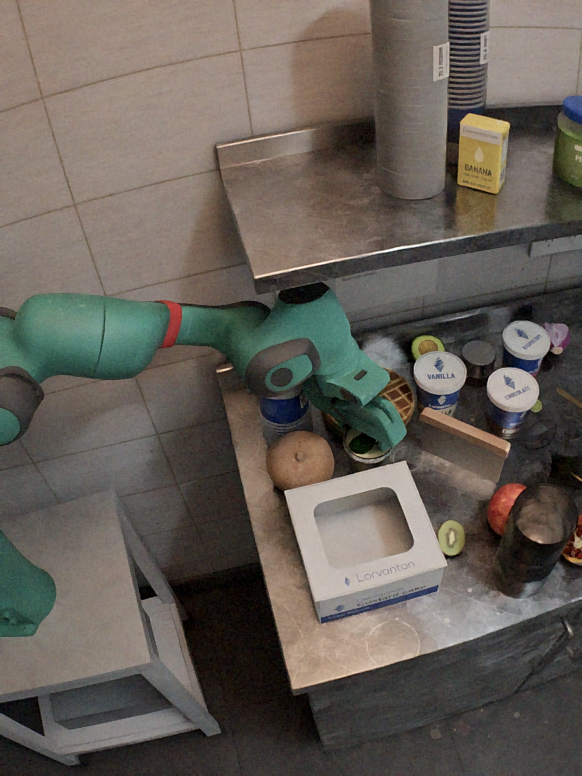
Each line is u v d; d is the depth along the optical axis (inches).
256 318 38.34
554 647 50.45
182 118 36.33
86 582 48.92
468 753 62.37
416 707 52.75
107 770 63.82
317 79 36.31
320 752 64.47
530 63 37.65
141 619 46.63
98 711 57.33
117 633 45.86
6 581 42.61
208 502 65.74
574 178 34.26
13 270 40.98
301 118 38.14
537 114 40.08
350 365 38.46
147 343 32.78
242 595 78.62
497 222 32.82
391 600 39.30
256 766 63.83
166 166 38.50
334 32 34.12
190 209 41.26
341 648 38.30
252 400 52.30
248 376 36.41
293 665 37.81
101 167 37.36
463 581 40.45
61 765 64.10
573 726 62.35
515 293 53.77
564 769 59.00
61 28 30.00
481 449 43.55
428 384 46.28
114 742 59.03
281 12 32.53
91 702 58.00
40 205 38.06
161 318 35.11
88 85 33.13
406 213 33.83
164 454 58.67
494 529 41.29
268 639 74.44
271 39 33.73
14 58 30.44
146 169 38.30
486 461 44.11
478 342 50.73
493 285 52.51
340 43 34.74
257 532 44.39
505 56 37.04
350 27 34.04
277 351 35.89
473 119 32.56
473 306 53.81
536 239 33.20
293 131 38.15
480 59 31.49
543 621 42.35
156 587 66.38
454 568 41.15
